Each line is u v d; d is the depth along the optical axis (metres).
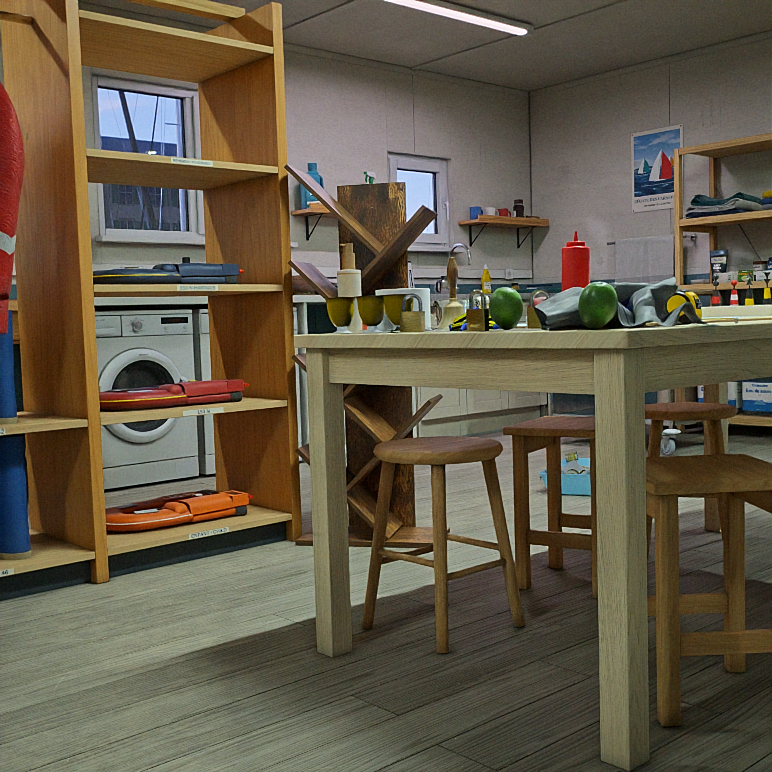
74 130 2.842
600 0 5.261
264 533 3.384
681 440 5.744
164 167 3.127
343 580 2.240
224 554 3.264
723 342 1.822
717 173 6.257
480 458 2.270
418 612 2.552
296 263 3.320
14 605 2.737
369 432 3.276
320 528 2.225
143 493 4.512
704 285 5.866
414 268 6.632
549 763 1.671
